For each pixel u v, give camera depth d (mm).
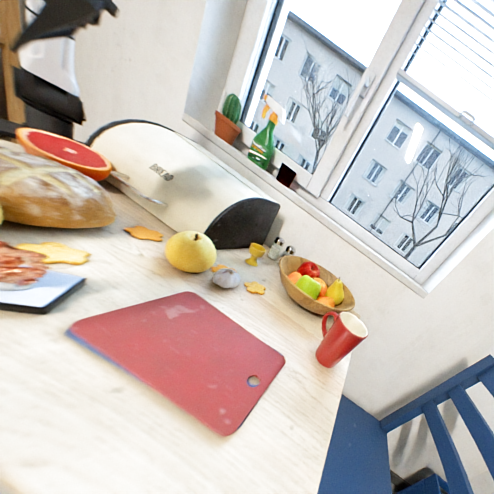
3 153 239
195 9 566
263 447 218
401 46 574
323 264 721
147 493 150
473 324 662
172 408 199
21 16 694
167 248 333
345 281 721
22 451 134
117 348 206
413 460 924
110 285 262
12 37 675
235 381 251
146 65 647
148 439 173
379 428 686
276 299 476
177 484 162
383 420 704
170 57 622
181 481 165
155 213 443
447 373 741
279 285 542
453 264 641
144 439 171
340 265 706
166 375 212
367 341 779
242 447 207
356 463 536
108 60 671
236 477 186
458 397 544
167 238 415
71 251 263
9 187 230
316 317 522
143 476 155
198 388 220
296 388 306
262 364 296
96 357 196
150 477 157
